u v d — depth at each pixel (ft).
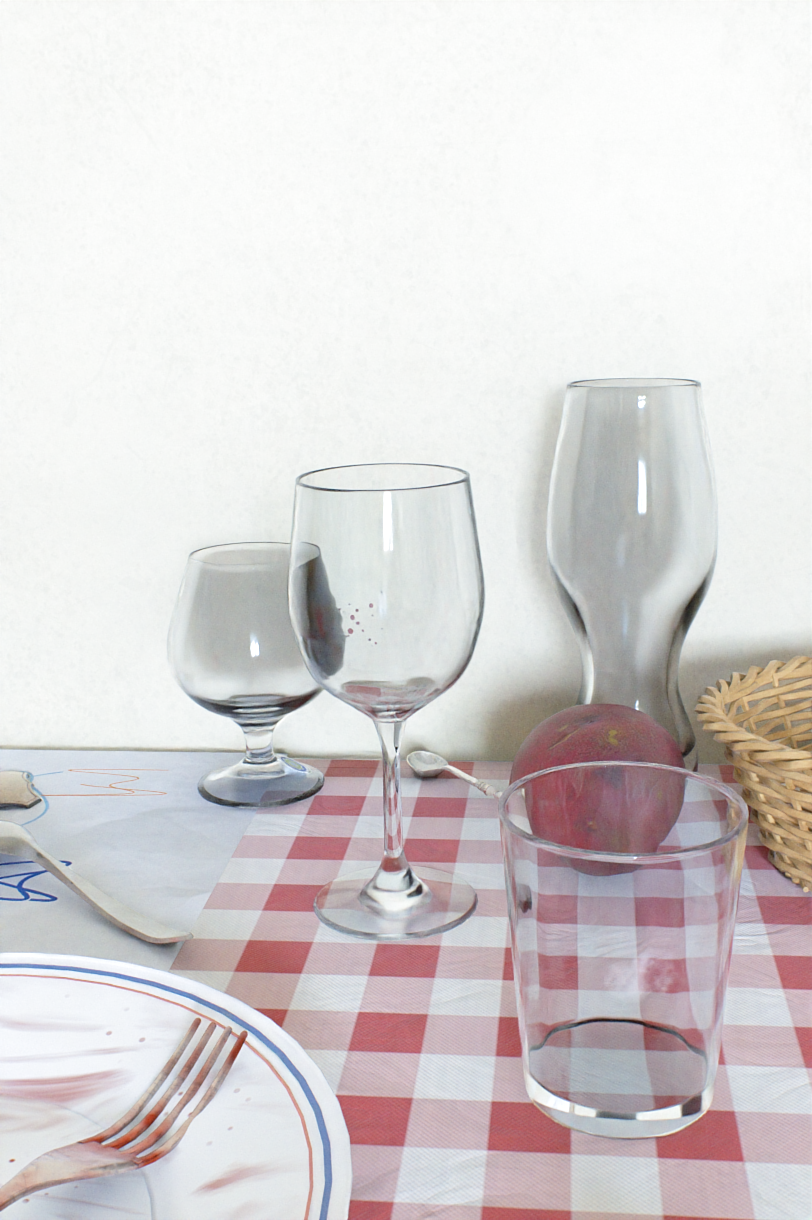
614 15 2.152
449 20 2.179
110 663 2.505
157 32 2.230
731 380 2.268
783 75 2.147
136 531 2.439
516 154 2.218
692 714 2.413
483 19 2.174
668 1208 1.276
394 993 1.657
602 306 2.261
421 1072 1.497
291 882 1.956
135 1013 1.507
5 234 2.336
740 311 2.240
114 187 2.298
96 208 2.309
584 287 2.257
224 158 2.267
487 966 1.714
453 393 2.321
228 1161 1.276
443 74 2.200
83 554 2.460
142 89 2.255
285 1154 1.262
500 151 2.219
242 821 2.168
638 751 1.861
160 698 2.511
